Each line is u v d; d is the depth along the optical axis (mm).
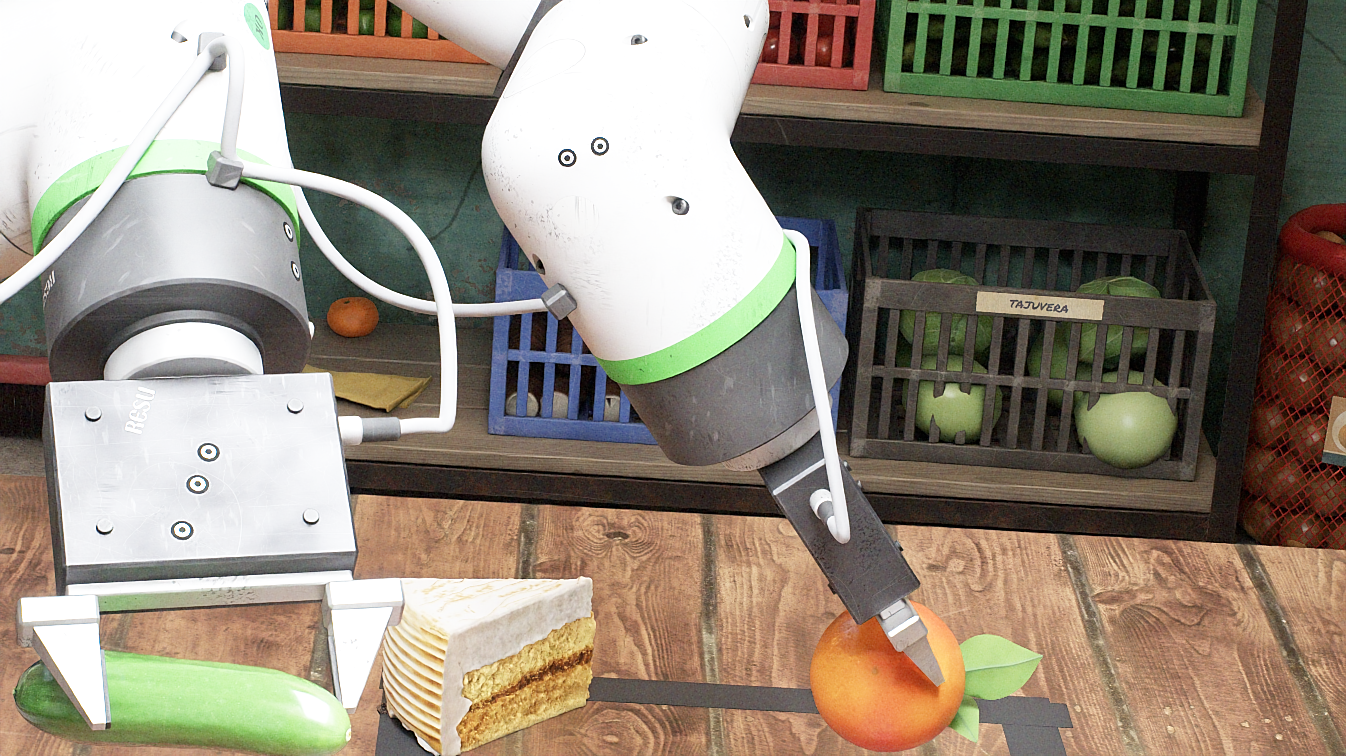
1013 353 4464
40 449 4392
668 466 4119
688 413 1481
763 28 1574
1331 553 2154
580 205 1428
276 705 1163
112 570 1180
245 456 1216
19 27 1301
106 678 1169
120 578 1186
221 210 1242
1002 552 2116
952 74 4108
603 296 1453
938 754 1829
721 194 1452
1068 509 4132
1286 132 3968
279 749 1165
